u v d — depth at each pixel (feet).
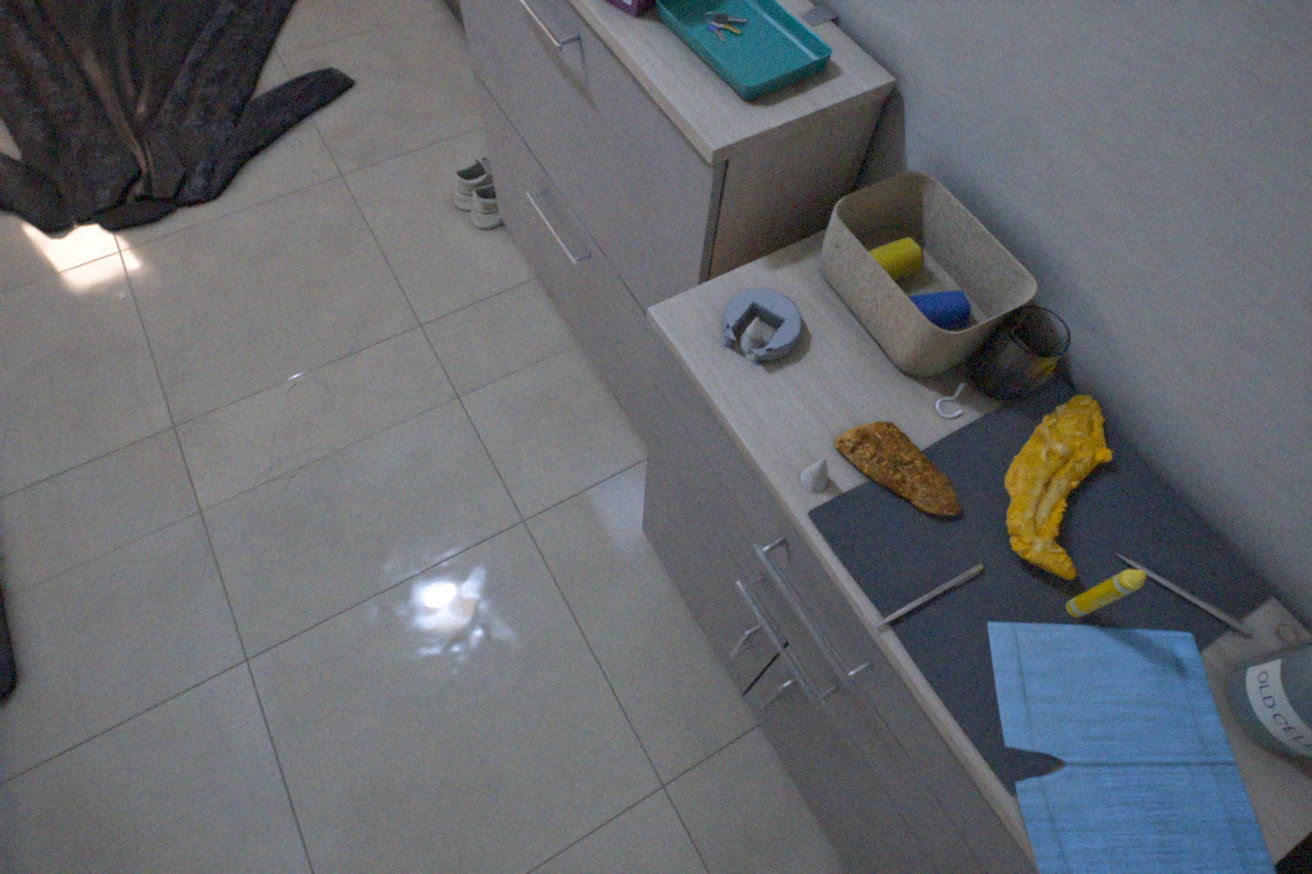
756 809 4.516
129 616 4.971
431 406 5.821
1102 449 2.645
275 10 8.100
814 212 3.460
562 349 6.118
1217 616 2.403
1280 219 2.019
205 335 6.087
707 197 3.000
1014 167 2.691
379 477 5.514
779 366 2.862
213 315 6.186
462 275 6.467
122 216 6.579
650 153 3.292
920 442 2.717
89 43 7.719
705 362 2.861
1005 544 2.522
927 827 2.826
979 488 2.621
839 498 2.587
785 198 3.246
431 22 8.185
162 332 6.089
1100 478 2.654
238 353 6.011
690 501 3.764
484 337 6.155
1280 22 1.837
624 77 3.197
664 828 4.453
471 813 4.463
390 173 7.042
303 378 5.913
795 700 3.635
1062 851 2.082
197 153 7.009
